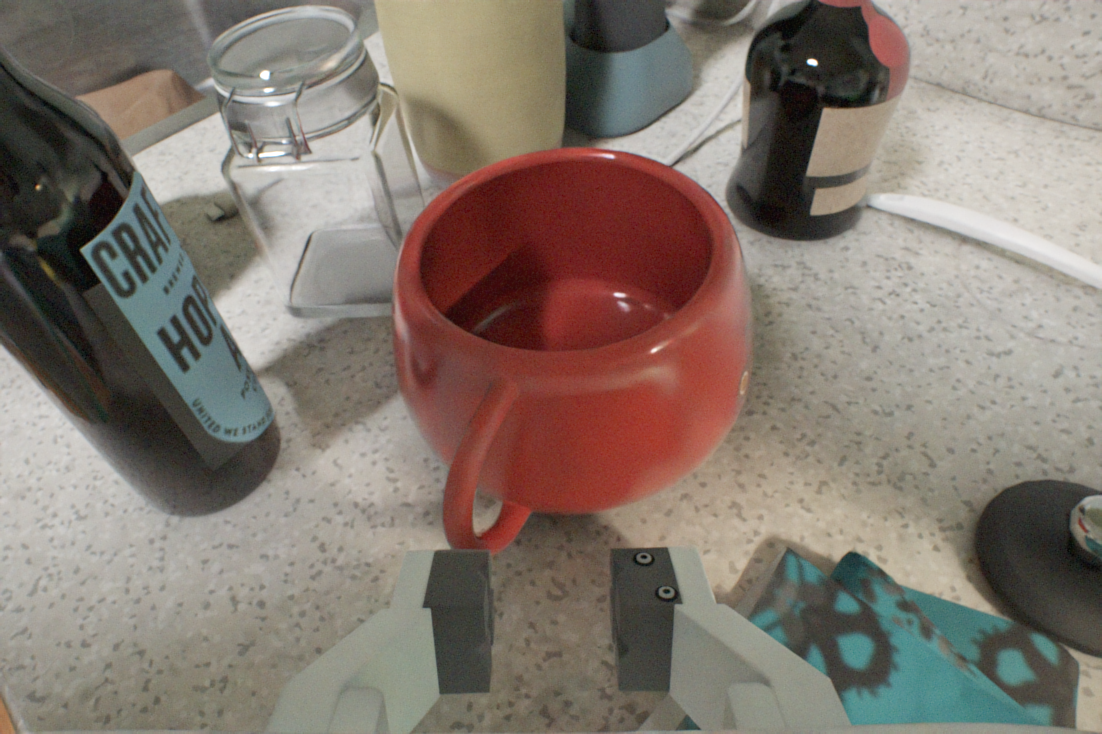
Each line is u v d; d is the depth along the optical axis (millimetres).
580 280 305
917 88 395
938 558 223
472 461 177
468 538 182
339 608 231
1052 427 249
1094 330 275
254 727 209
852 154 288
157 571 245
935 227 321
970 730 78
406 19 299
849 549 228
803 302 298
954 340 278
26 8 629
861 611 177
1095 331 274
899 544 227
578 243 287
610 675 210
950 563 221
